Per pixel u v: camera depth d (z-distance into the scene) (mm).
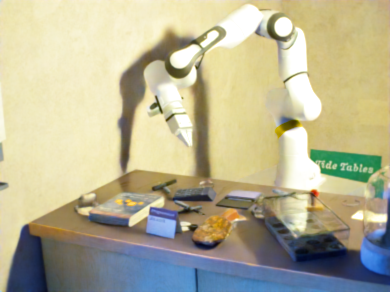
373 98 3837
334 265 1865
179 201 2410
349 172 3997
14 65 2182
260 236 2087
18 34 2181
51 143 2375
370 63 3795
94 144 2584
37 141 2312
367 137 3910
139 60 2784
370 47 3772
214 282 2034
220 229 2038
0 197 2181
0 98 1997
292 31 2672
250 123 3719
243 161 3687
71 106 2449
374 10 3707
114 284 2220
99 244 2147
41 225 2247
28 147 2276
